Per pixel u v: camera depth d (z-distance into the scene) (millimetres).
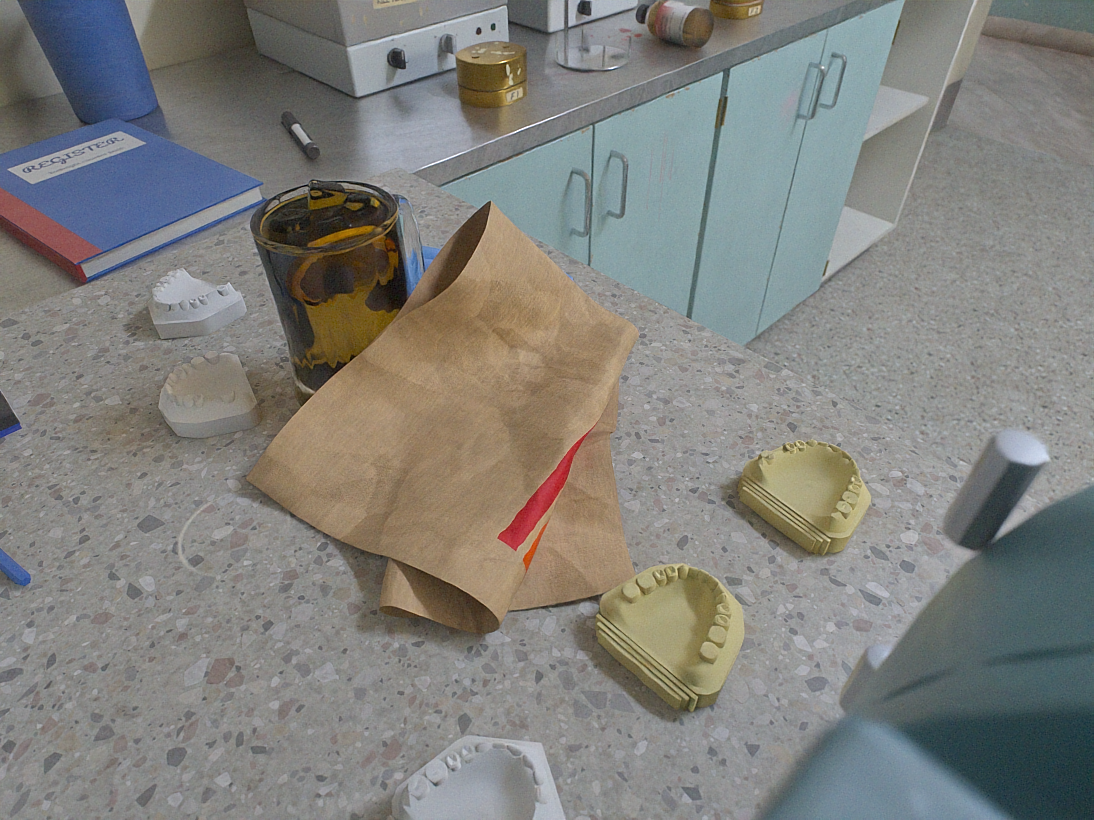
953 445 1730
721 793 331
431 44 1073
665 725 354
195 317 582
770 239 1658
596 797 331
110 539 441
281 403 530
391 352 477
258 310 617
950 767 112
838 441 495
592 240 1180
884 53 1597
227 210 778
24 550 436
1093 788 94
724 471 476
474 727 355
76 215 742
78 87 939
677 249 1386
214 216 769
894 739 71
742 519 447
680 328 592
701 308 1584
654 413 518
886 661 164
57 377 555
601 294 630
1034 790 102
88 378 553
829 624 394
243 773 340
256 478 460
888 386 1889
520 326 521
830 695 365
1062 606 109
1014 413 1809
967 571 158
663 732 352
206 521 450
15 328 602
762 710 359
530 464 444
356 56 1000
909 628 174
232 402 500
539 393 502
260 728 355
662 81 1102
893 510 451
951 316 2113
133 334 594
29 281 691
